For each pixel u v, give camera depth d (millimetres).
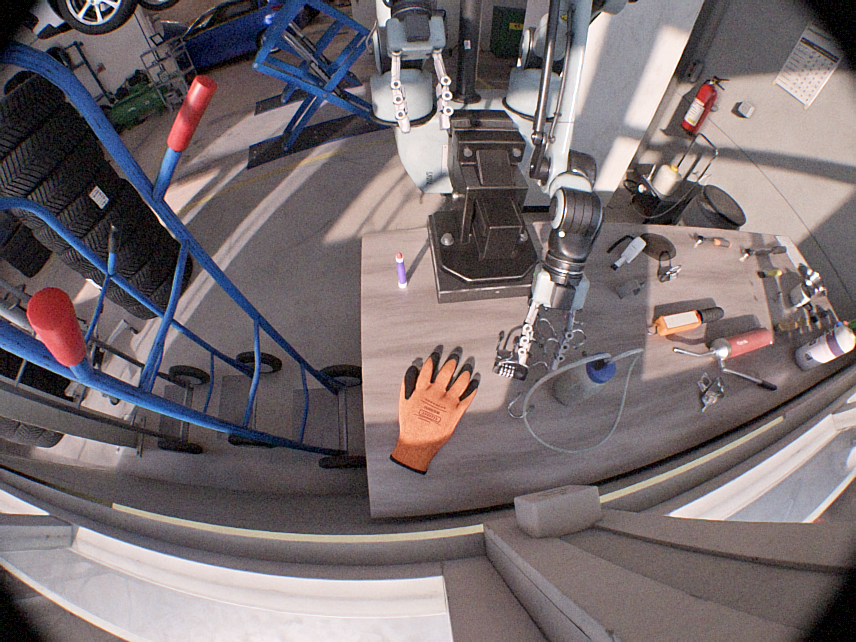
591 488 287
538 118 371
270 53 4663
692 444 521
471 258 669
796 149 859
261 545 383
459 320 680
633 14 822
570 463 531
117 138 271
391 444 560
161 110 3701
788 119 841
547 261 438
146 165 2821
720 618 57
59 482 415
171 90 3498
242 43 4303
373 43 493
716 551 109
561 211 380
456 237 697
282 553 379
